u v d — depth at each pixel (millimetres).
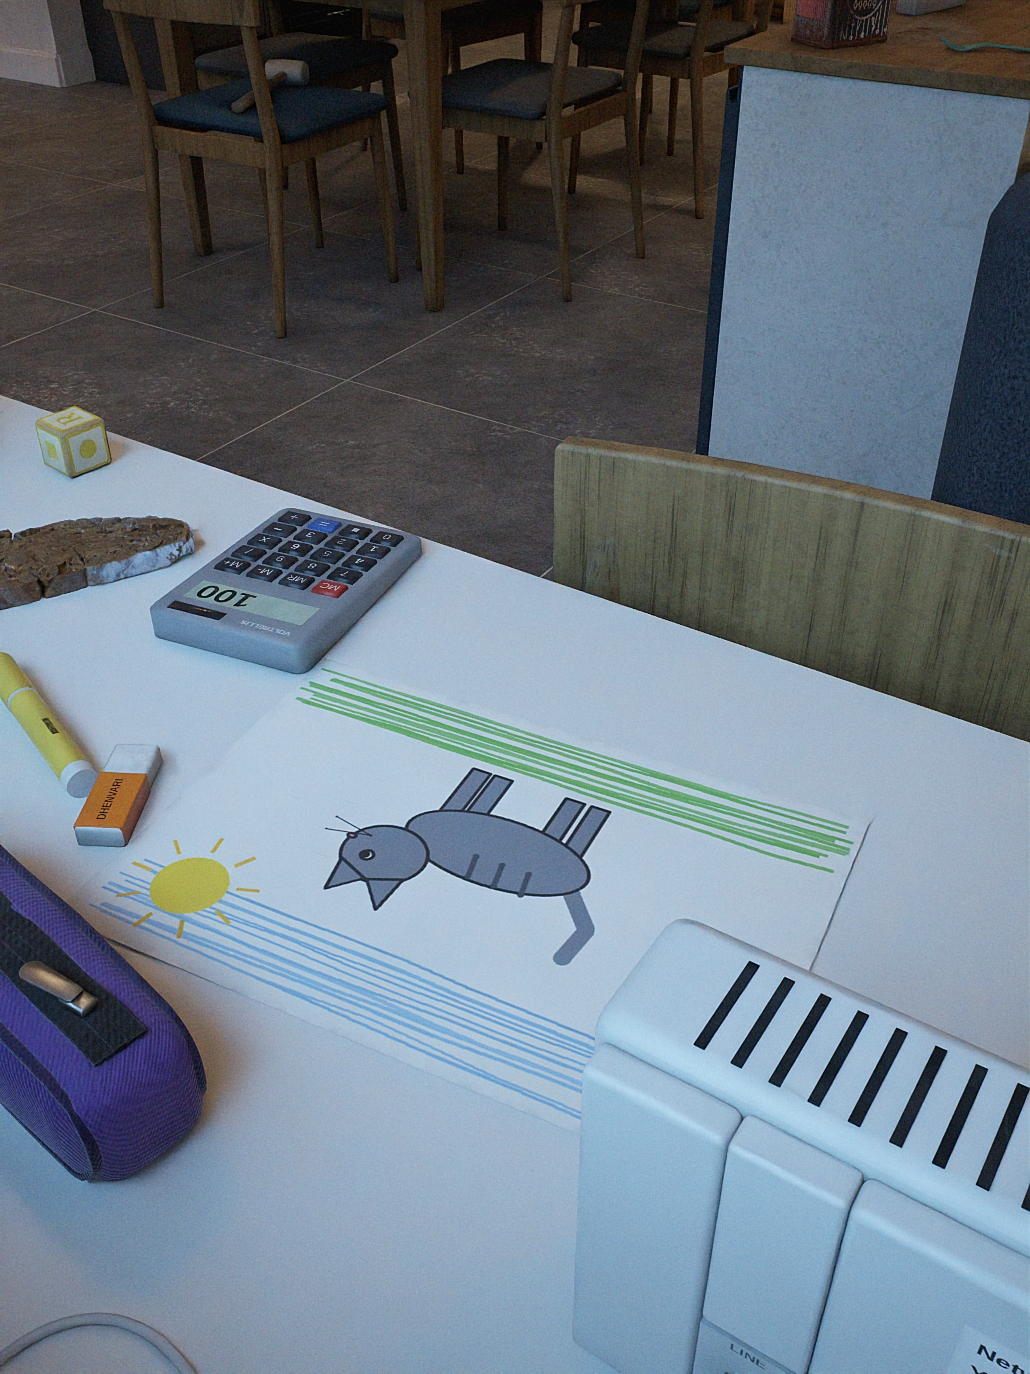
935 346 1826
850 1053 318
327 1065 491
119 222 3785
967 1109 304
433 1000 515
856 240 1813
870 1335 309
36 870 576
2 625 734
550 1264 427
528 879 570
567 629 729
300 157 2933
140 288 3334
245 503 850
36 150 4444
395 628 730
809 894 560
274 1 3712
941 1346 296
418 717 662
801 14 1770
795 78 1749
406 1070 489
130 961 533
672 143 4339
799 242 1859
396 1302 417
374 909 555
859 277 1836
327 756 637
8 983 455
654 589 808
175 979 525
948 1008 512
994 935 543
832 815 600
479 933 544
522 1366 400
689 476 755
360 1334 408
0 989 453
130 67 2911
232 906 556
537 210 3866
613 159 4325
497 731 653
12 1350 401
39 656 709
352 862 578
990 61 1685
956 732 653
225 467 2518
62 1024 437
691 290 3307
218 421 2687
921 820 600
